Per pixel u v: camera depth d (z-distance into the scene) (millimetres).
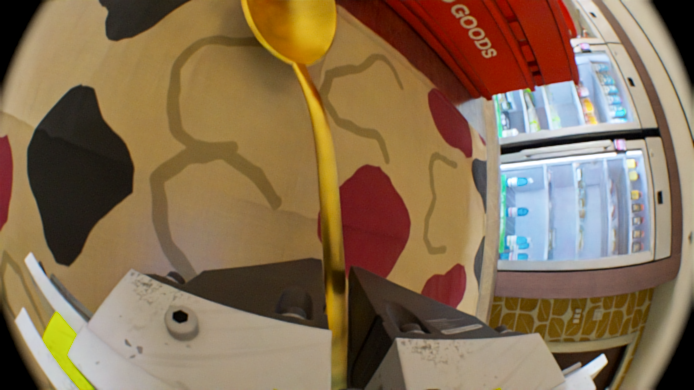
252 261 100
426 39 207
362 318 73
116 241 64
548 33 143
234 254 95
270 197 107
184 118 84
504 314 2052
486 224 270
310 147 121
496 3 142
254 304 51
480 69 224
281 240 109
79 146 53
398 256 159
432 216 187
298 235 115
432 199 189
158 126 77
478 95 265
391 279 154
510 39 170
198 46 86
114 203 65
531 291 1254
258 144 105
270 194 107
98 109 58
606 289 847
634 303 919
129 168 69
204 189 89
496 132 300
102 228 61
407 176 169
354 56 146
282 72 113
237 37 98
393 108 166
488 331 56
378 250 148
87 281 53
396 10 182
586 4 921
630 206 870
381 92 159
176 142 82
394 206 159
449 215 205
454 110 231
